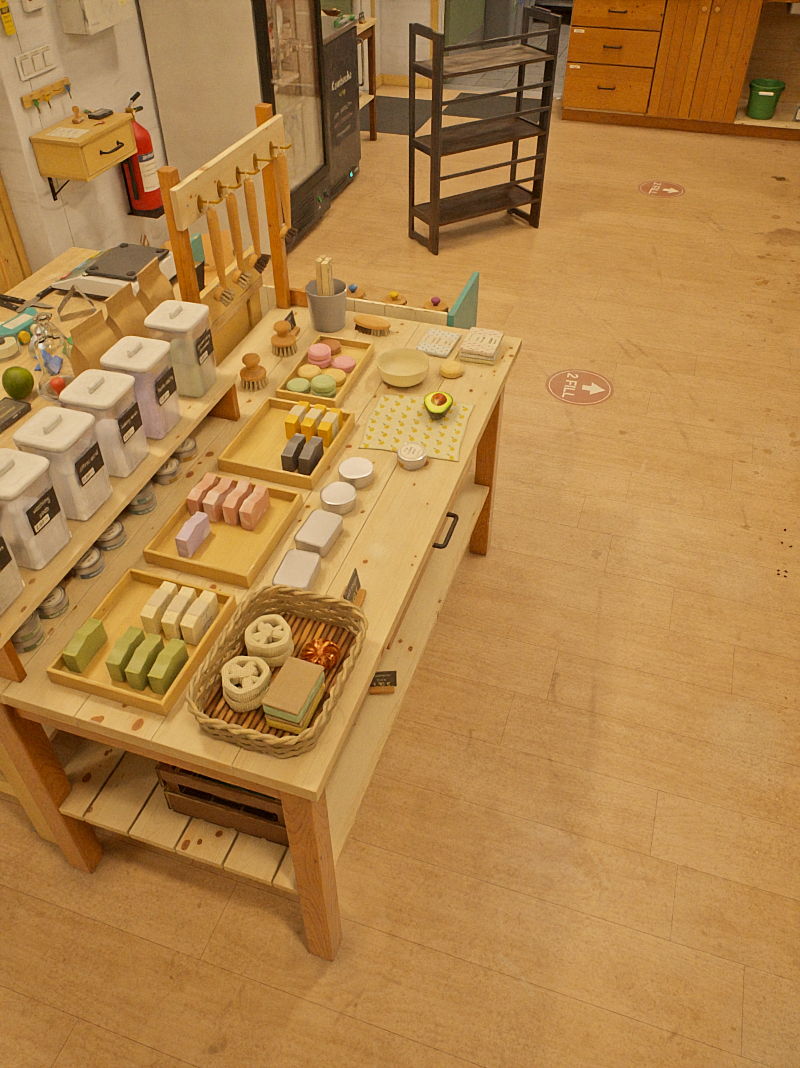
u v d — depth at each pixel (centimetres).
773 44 599.5
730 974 186.5
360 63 679.0
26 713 161.1
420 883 202.5
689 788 220.3
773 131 590.4
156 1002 183.6
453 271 445.0
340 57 475.5
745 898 198.9
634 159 566.2
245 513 175.5
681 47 570.5
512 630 261.0
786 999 182.7
